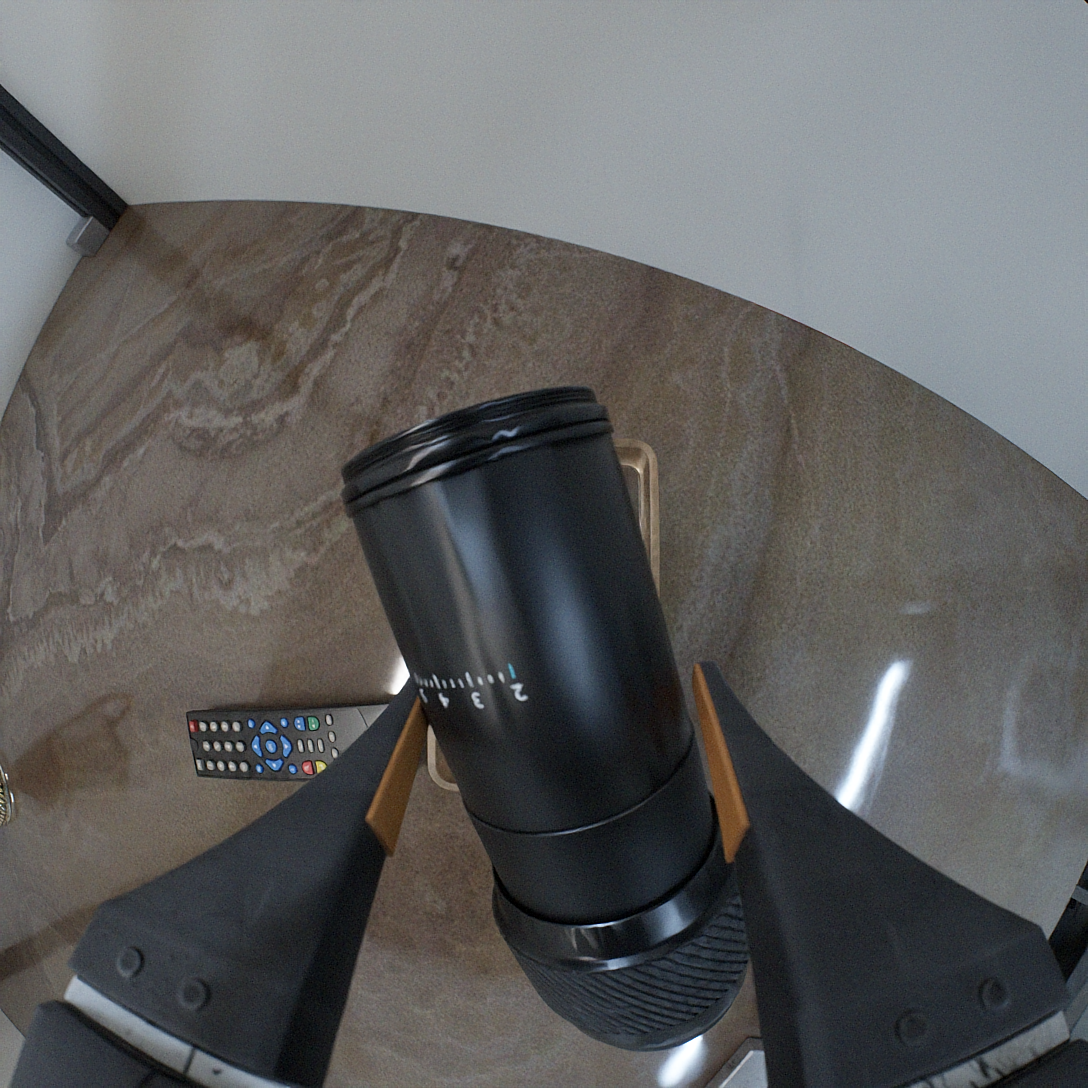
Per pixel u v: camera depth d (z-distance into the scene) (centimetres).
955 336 21.9
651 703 8.2
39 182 27.0
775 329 29.2
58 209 31.3
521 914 8.9
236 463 31.4
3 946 28.4
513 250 31.5
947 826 24.0
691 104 16.8
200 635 30.1
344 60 18.3
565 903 8.2
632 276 30.5
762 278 26.9
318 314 32.3
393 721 8.6
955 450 27.2
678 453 28.8
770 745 7.3
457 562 7.2
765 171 18.9
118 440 33.0
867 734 25.7
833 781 25.5
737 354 29.2
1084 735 23.1
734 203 22.0
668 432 29.0
